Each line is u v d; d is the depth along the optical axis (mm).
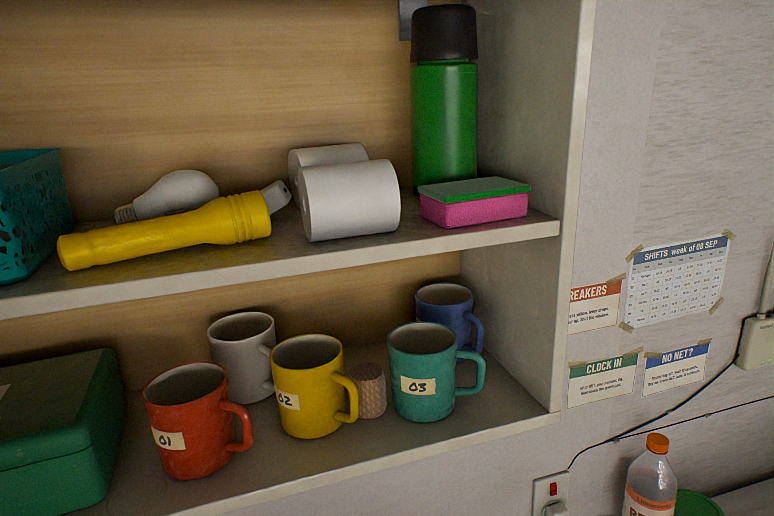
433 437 525
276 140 594
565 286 503
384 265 689
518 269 571
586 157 741
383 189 432
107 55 519
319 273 664
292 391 507
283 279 651
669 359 932
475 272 681
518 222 480
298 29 564
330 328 694
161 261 420
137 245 412
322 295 675
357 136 622
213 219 430
